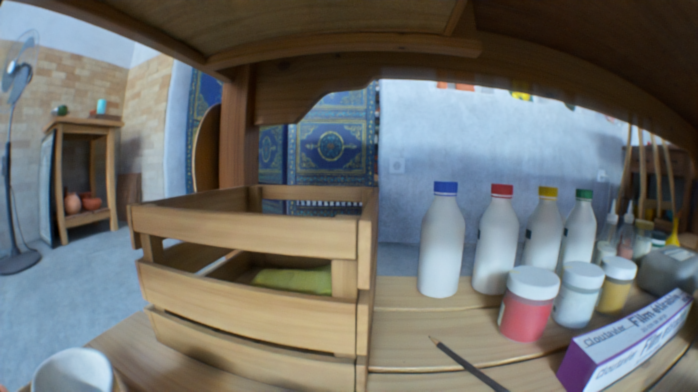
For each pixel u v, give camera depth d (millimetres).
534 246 370
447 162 1327
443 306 355
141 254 916
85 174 1161
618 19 202
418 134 1325
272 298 178
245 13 261
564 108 1197
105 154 1371
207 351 196
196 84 1090
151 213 183
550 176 1264
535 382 169
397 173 1352
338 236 166
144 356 175
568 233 376
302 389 188
